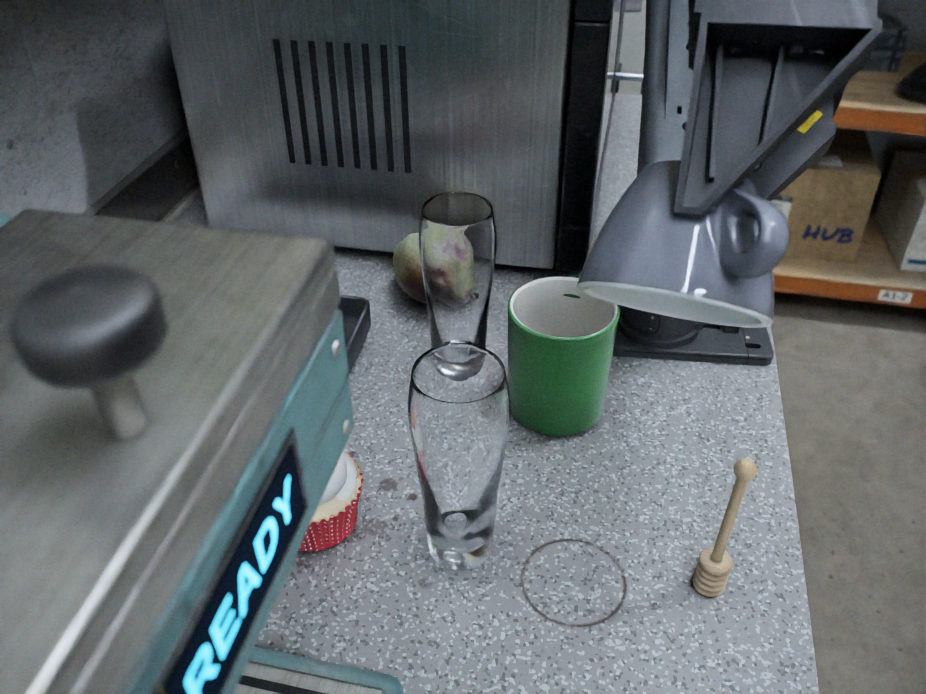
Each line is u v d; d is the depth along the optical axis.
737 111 0.322
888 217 2.312
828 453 1.848
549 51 0.650
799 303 2.320
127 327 0.166
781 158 0.388
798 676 0.458
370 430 0.624
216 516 0.204
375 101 0.709
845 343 2.171
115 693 0.166
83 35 0.736
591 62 0.648
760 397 0.648
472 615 0.494
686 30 0.603
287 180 0.777
